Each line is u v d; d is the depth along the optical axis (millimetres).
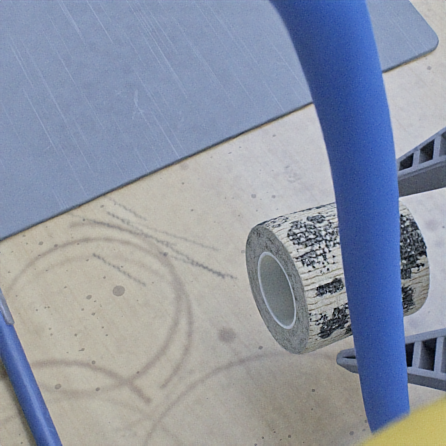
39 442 442
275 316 410
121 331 476
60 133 526
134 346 472
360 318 240
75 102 535
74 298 484
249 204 506
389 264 222
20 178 513
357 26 152
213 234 499
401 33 551
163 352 470
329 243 386
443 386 363
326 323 386
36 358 470
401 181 412
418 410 78
